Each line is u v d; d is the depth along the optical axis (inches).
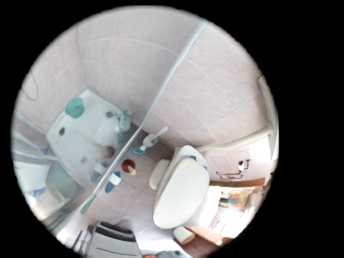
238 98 4.81
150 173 28.37
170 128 22.15
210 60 4.10
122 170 26.12
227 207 20.43
